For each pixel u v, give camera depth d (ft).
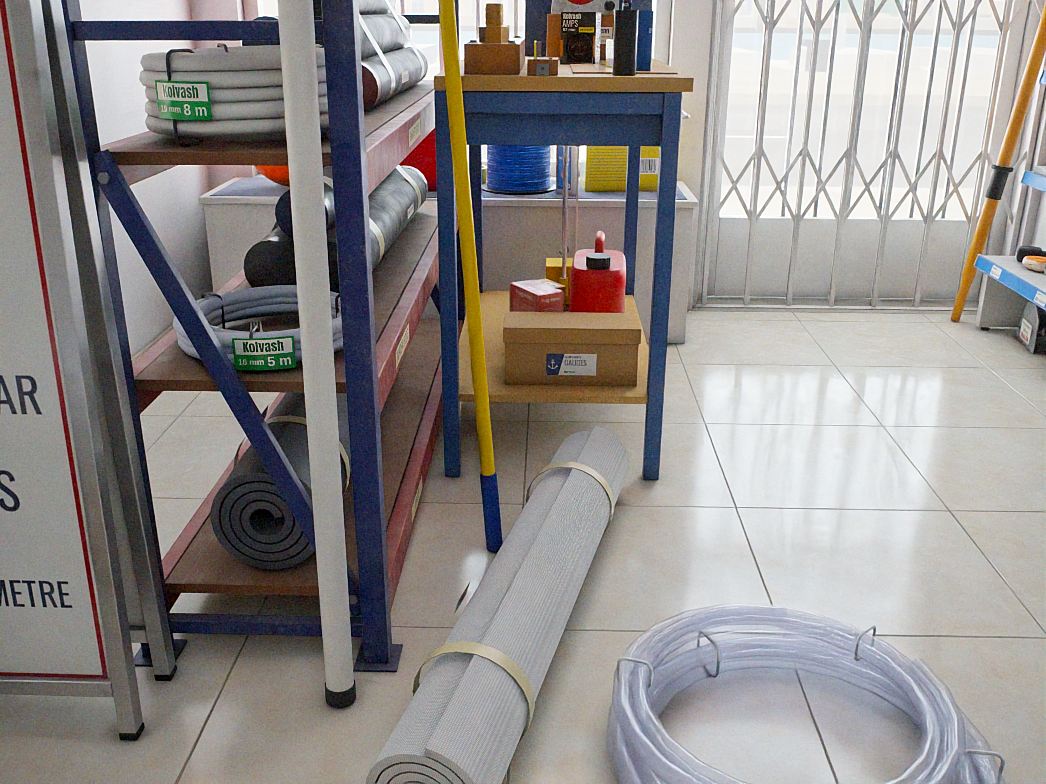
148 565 4.725
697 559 6.152
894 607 5.662
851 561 6.136
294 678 5.041
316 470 4.403
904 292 11.570
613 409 8.454
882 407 8.517
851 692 4.954
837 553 6.226
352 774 4.409
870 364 9.550
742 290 11.616
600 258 7.513
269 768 4.440
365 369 4.534
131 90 8.761
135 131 8.863
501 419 8.239
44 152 3.721
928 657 5.224
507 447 7.711
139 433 4.782
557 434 7.949
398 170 7.952
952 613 5.606
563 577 5.150
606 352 7.047
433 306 10.043
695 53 10.204
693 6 10.038
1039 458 7.556
